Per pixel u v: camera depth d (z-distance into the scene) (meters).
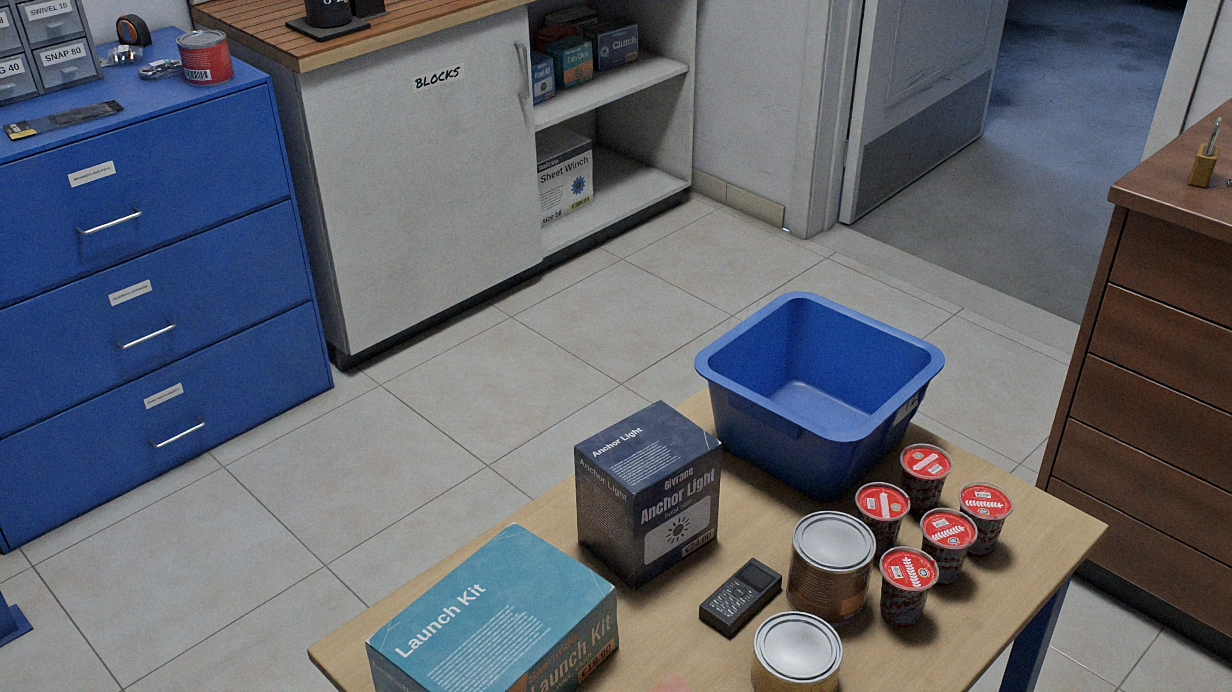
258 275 2.544
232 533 2.427
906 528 1.480
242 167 2.400
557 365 2.930
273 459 2.628
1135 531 2.099
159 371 2.461
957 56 3.644
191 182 2.328
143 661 2.143
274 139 2.428
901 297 3.186
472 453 2.640
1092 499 2.141
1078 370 2.041
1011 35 4.957
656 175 3.628
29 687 2.095
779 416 1.447
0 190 2.058
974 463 1.586
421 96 2.648
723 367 1.589
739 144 3.510
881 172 3.550
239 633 2.197
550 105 3.116
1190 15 2.362
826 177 3.388
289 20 2.534
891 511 1.398
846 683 1.275
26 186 2.089
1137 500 2.067
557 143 3.327
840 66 3.187
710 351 1.564
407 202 2.752
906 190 3.733
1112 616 2.213
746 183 3.560
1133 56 4.731
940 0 3.393
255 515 2.472
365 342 2.844
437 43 2.617
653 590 1.394
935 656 1.305
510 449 2.650
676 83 3.432
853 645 1.320
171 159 2.275
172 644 2.176
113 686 2.095
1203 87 2.417
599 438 1.380
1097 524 1.483
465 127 2.787
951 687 1.269
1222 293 1.784
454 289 2.996
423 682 1.151
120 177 2.213
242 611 2.244
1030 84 4.486
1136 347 1.936
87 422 2.386
